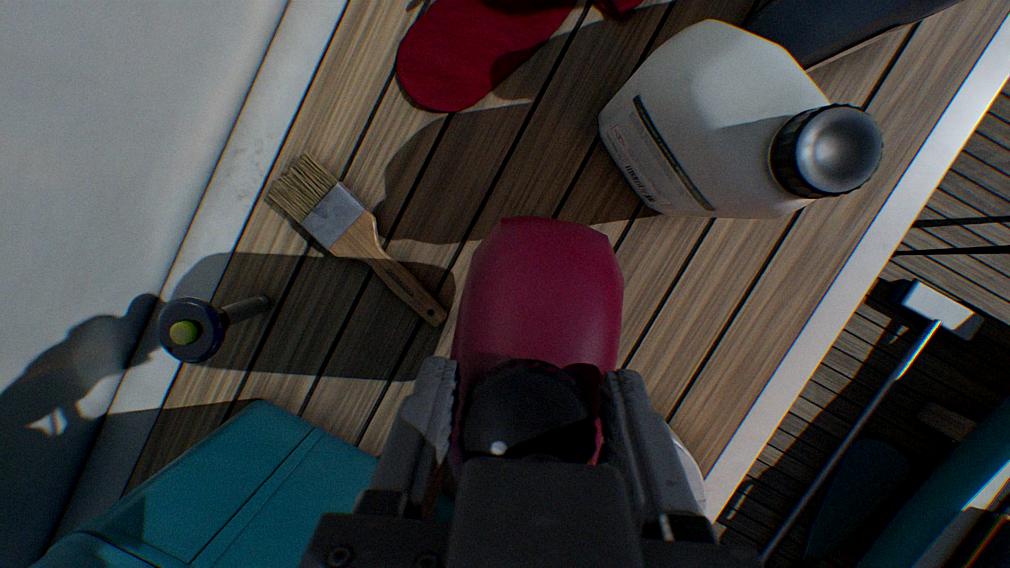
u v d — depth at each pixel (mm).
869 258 445
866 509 1399
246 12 399
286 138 449
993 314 1328
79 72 293
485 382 140
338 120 443
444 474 484
